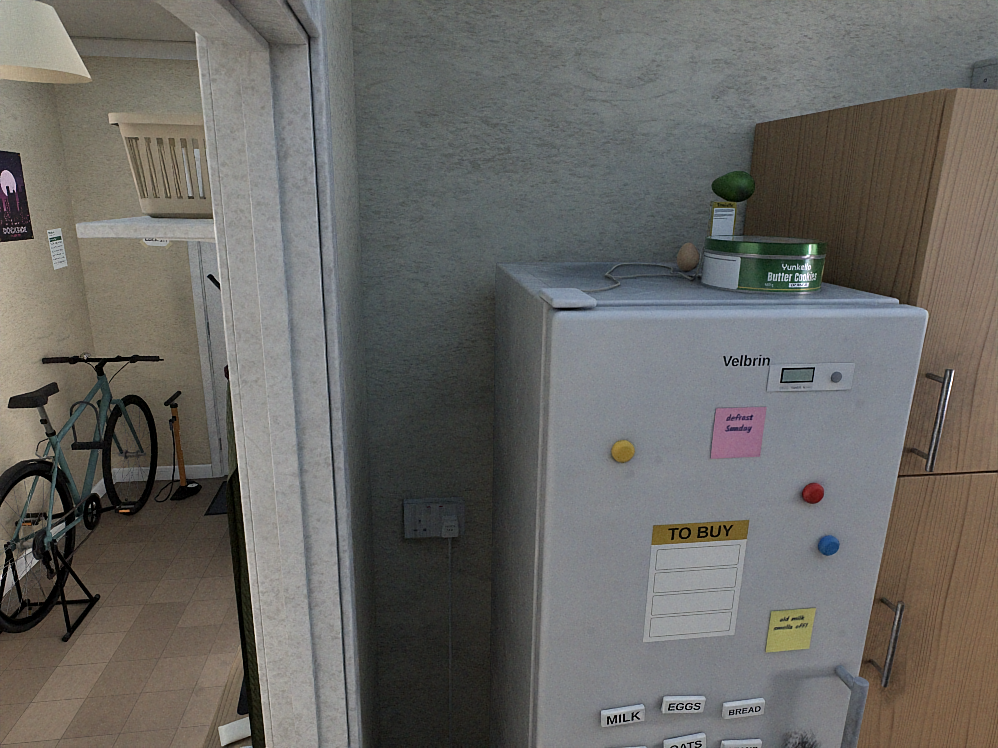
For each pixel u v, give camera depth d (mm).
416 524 1552
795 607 1022
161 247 3843
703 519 954
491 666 1627
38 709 2354
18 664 2572
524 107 1368
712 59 1397
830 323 898
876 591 1134
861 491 981
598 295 957
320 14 682
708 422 912
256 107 676
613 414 888
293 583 827
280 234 713
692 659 1020
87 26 3222
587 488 913
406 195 1381
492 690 1612
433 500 1563
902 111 1012
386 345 1461
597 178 1429
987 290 1006
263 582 832
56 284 3531
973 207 966
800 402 925
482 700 1757
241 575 1031
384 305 1437
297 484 792
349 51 1207
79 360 3379
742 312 880
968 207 964
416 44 1307
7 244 3106
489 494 1596
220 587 3088
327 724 904
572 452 895
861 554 1013
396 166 1363
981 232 978
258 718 1091
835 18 1411
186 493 3993
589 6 1334
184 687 2469
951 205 960
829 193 1191
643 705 1025
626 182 1440
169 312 3947
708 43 1387
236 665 1943
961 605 1171
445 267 1433
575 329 848
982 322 1020
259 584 832
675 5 1357
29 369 3264
